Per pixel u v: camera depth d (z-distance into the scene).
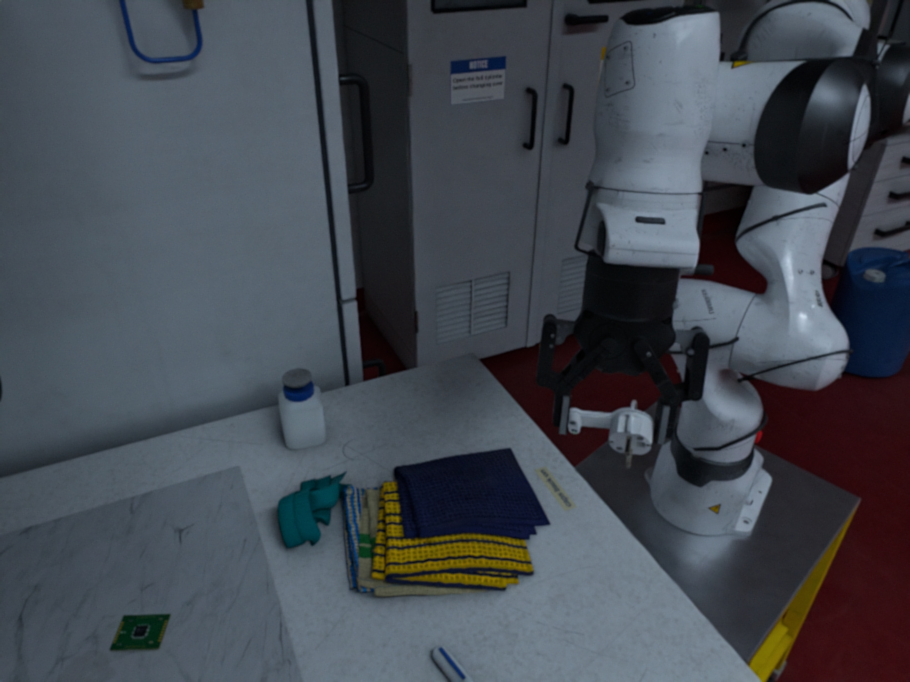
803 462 2.005
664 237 0.466
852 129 0.486
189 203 0.856
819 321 0.858
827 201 0.876
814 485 1.150
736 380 0.986
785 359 0.864
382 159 2.111
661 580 0.770
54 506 0.859
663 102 0.475
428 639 0.707
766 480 1.148
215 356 0.978
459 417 1.010
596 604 0.743
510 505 0.844
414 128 1.852
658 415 0.590
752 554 1.029
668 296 0.534
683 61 0.468
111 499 0.870
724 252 3.197
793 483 1.154
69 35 0.716
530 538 0.819
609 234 0.472
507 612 0.734
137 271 0.870
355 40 2.086
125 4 0.704
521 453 0.945
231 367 0.999
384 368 1.154
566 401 0.589
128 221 0.835
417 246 2.045
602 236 0.501
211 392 1.005
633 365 0.571
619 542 0.815
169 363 0.953
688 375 0.586
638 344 0.556
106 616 0.726
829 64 0.488
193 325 0.940
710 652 0.696
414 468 0.895
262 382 1.035
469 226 2.090
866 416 2.185
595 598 0.750
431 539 0.786
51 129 0.752
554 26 1.874
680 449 1.029
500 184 2.062
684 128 0.482
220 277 0.922
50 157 0.765
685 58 0.468
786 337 0.861
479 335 2.332
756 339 0.879
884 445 2.070
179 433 0.977
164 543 0.809
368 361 1.137
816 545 1.044
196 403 1.004
